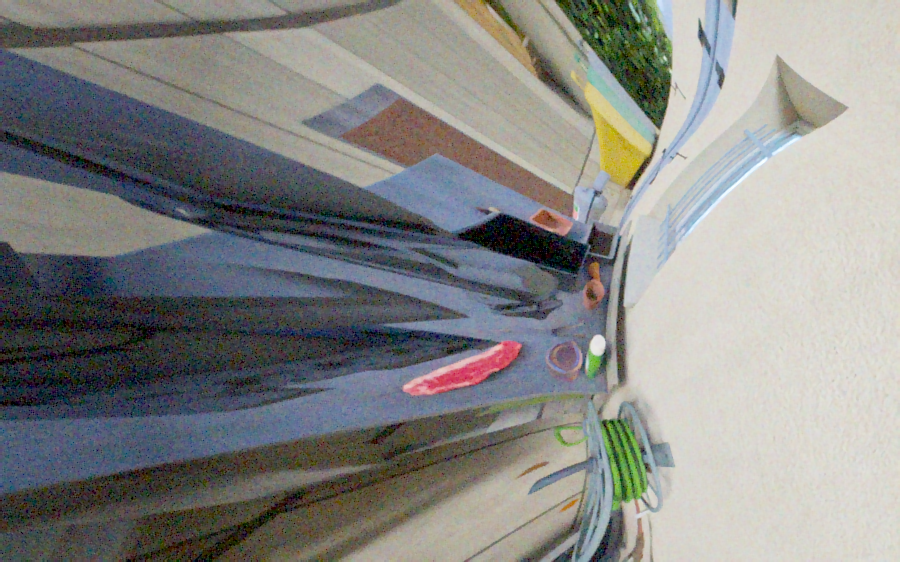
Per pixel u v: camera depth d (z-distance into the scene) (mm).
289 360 279
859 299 278
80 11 938
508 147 1353
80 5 945
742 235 428
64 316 231
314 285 245
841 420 270
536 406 736
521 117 1544
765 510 312
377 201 274
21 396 258
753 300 383
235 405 278
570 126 1836
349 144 1006
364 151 1014
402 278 452
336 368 286
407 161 1052
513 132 1435
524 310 371
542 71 1972
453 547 706
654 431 556
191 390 268
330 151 975
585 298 637
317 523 668
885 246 264
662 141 1972
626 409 729
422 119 1180
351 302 251
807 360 309
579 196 1009
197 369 267
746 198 443
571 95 2065
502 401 477
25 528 435
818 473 274
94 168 239
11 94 233
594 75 1705
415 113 1180
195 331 259
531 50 1884
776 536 290
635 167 1872
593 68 1782
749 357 371
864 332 269
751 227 416
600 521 294
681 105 1602
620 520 844
